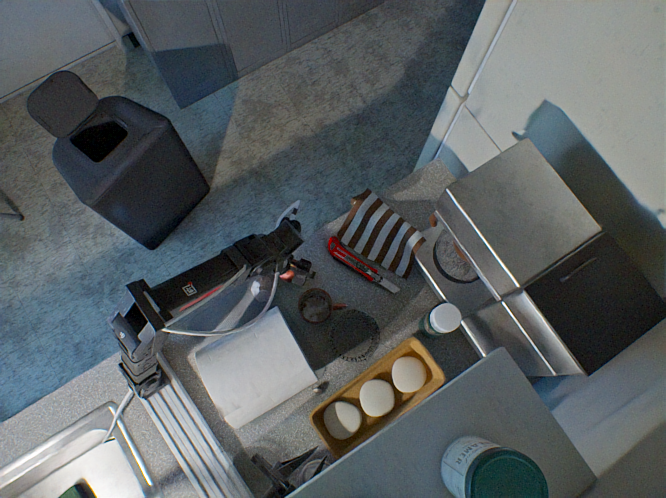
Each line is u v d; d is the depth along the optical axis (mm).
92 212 2198
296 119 2353
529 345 886
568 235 821
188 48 2014
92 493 1233
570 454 607
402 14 2534
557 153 972
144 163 1667
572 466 603
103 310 2084
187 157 1878
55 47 2238
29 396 1982
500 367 633
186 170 1934
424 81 2431
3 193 2210
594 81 794
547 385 1124
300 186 2262
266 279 1181
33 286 2102
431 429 610
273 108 2365
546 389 1101
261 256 906
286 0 2103
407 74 2438
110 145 1867
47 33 2154
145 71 2399
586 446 721
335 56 2453
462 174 1378
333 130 2343
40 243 2153
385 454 601
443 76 2442
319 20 2347
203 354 1017
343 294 1217
